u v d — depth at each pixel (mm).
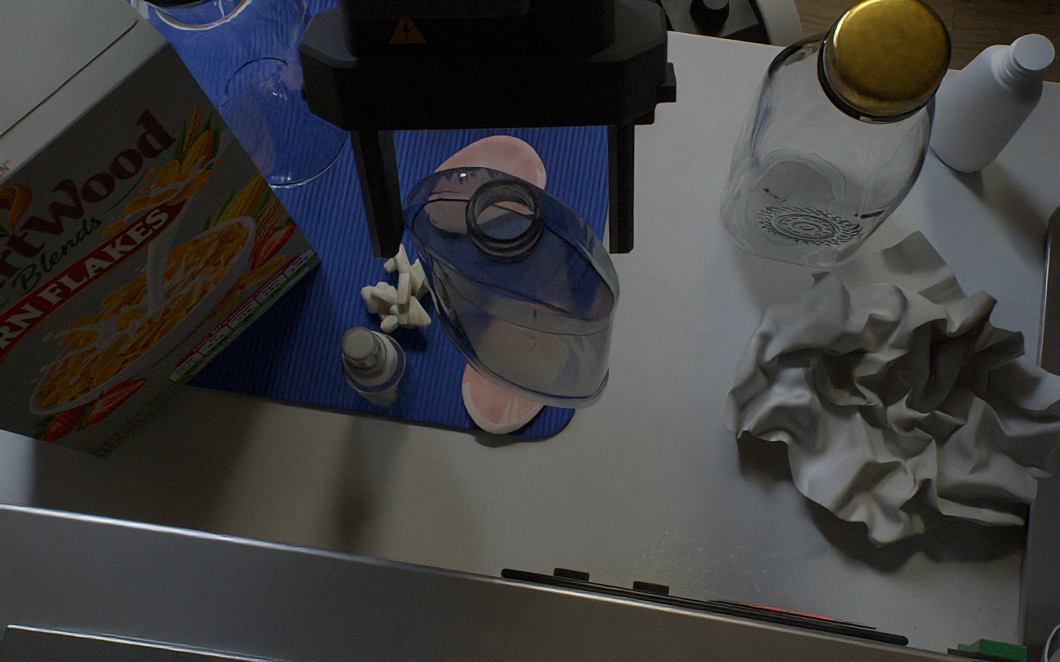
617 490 755
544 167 796
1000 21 1797
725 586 744
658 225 792
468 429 763
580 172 796
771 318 758
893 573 746
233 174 594
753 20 1566
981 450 740
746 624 452
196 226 606
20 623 451
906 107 566
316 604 453
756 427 739
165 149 528
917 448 754
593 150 799
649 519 752
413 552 747
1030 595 743
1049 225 783
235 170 593
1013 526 753
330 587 454
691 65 815
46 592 453
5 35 470
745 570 746
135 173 524
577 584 499
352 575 455
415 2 266
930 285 761
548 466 758
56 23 471
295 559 456
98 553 456
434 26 369
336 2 819
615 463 759
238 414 764
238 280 700
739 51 817
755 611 497
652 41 379
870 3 567
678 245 789
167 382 737
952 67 1782
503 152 793
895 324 750
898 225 792
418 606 453
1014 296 783
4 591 453
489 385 761
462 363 768
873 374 749
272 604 452
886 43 562
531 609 453
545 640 450
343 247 784
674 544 749
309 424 763
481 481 756
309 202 790
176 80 494
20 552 456
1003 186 798
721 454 761
